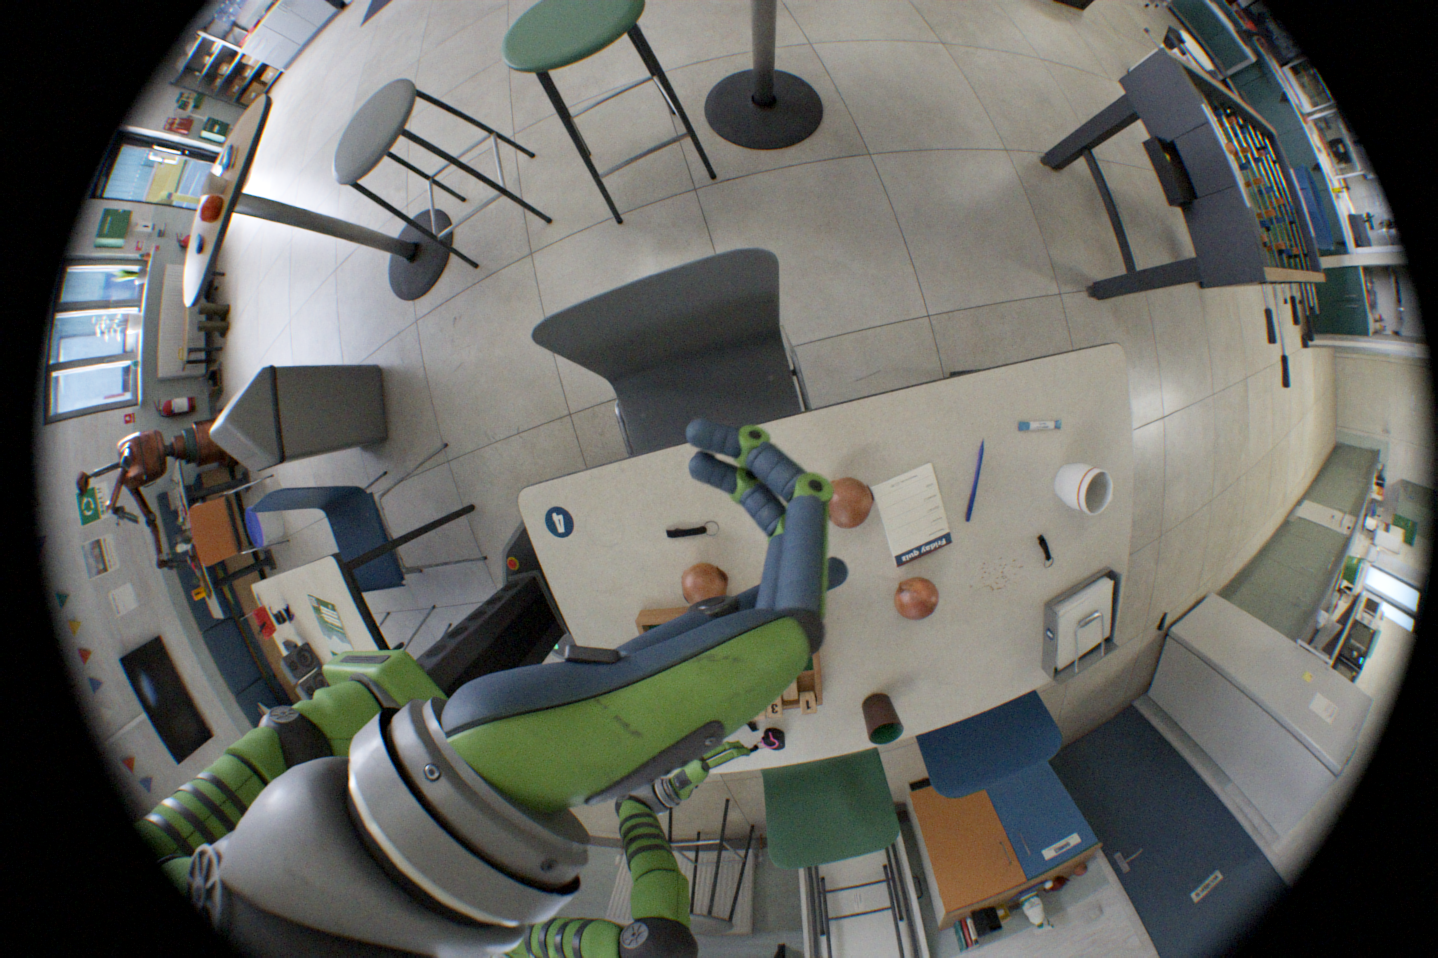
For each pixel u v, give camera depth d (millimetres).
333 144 1112
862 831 772
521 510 636
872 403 570
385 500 1490
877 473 589
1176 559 1306
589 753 65
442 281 1282
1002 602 618
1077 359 528
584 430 1363
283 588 785
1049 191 1062
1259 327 954
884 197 1146
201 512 901
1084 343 1177
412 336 1332
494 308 1296
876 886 1186
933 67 986
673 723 79
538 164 1176
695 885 1365
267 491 1602
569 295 1276
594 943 223
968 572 611
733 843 1772
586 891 1424
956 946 681
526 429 1375
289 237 1242
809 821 863
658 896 310
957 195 1118
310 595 756
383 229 1239
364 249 1260
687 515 618
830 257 1205
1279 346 926
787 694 641
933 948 723
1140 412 1199
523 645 991
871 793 877
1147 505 1271
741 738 705
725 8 976
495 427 1382
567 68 1070
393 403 1394
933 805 1397
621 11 424
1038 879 703
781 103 1066
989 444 569
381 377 1375
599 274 1257
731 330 761
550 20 424
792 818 890
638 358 776
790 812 912
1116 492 565
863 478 592
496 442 1393
